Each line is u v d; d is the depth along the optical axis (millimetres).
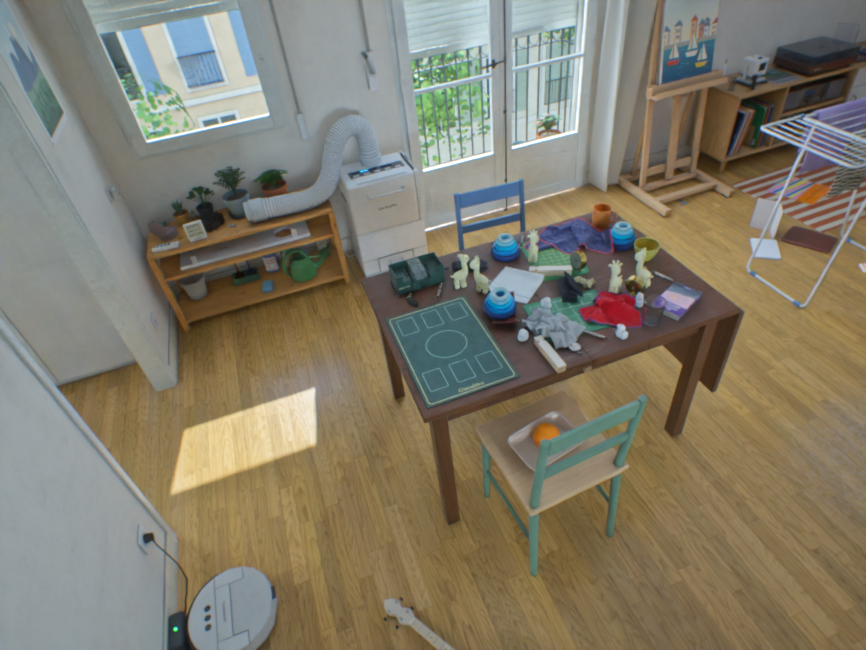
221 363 3182
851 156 2690
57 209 2330
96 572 1660
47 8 2609
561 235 2483
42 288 2765
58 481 1609
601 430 1637
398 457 2565
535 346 1981
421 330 2105
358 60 3219
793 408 2547
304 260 3512
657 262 2280
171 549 2260
